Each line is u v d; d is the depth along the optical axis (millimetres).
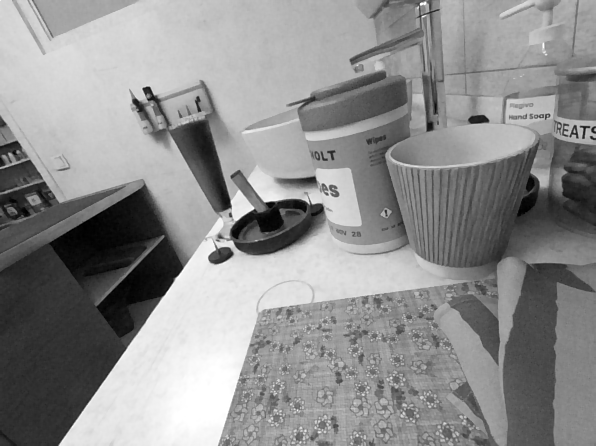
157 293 1855
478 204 195
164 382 233
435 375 175
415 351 193
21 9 1429
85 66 1497
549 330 158
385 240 299
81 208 1361
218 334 266
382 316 227
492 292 218
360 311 239
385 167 268
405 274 267
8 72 1534
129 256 1634
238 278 345
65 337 1124
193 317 301
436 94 612
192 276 383
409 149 265
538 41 332
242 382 210
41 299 1071
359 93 240
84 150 1697
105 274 1552
